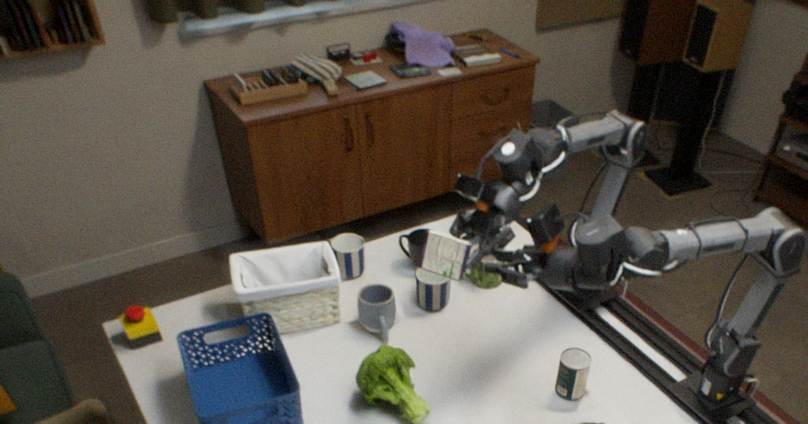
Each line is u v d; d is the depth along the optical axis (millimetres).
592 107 4114
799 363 2894
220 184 3119
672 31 3520
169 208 3055
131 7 2527
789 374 2844
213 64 2799
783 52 3898
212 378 1564
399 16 3113
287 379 1550
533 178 1361
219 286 3065
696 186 3849
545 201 3706
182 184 3023
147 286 3041
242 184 2922
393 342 1687
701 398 1545
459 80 2987
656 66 3709
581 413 1552
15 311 2110
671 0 3404
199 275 3113
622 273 1209
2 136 2544
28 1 2286
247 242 3298
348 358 1640
